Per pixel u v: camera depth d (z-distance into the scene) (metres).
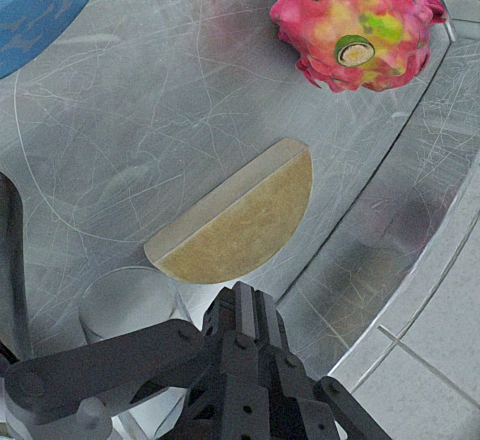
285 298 0.329
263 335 0.109
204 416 0.073
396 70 0.147
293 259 0.317
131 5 0.159
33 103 0.156
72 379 0.053
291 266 0.320
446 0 0.280
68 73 0.160
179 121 0.209
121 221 0.217
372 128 0.300
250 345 0.097
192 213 0.231
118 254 0.225
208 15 0.184
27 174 0.171
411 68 0.159
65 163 0.182
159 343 0.077
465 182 0.250
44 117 0.163
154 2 0.164
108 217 0.211
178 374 0.085
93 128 0.182
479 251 0.234
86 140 0.183
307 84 0.244
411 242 0.264
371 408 0.234
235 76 0.213
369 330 0.255
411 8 0.126
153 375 0.070
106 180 0.200
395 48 0.139
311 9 0.140
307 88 0.245
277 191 0.233
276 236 0.253
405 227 0.275
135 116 0.193
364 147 0.305
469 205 0.260
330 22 0.140
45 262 0.198
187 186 0.231
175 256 0.216
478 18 0.263
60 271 0.206
